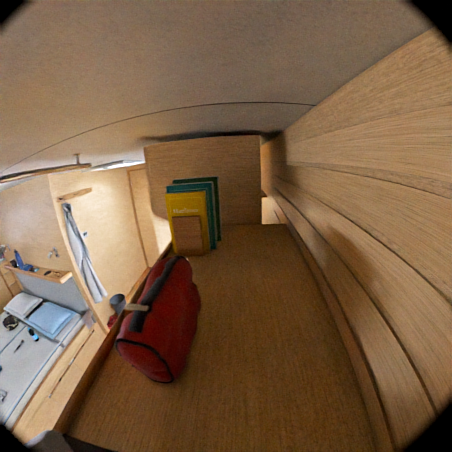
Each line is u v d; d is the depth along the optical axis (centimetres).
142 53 12.5
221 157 64.7
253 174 66.0
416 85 7.0
